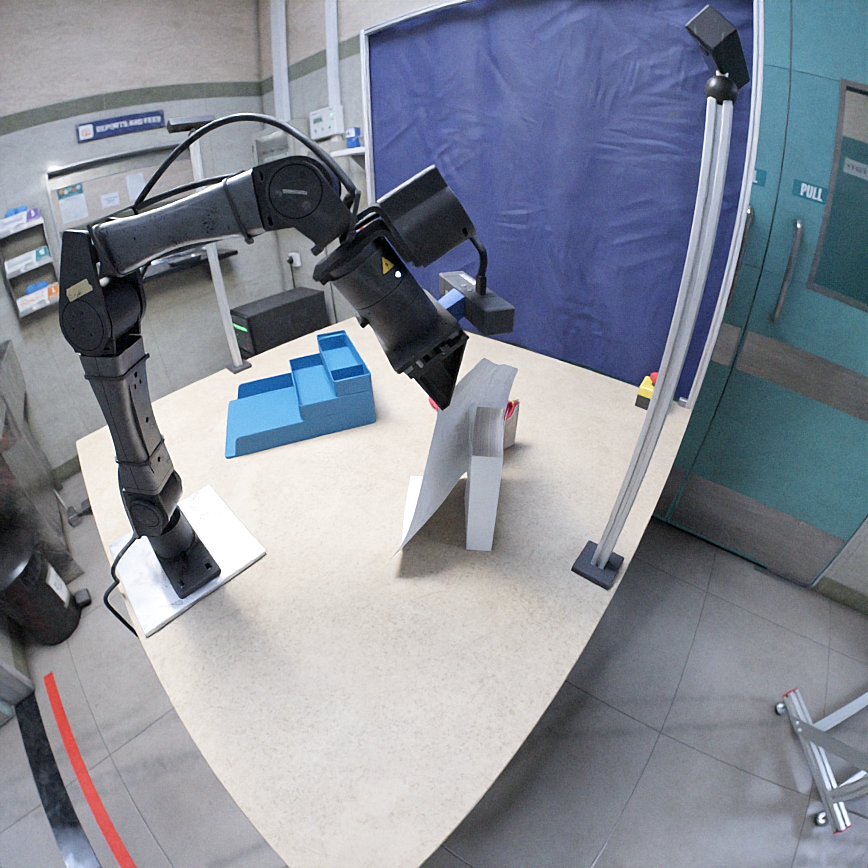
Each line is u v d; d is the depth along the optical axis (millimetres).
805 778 598
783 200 772
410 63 895
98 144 1307
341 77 1482
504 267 1059
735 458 1216
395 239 309
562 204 856
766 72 606
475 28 734
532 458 721
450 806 283
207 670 389
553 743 885
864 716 666
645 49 546
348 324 1324
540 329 1069
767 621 1085
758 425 1113
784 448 1072
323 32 1391
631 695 973
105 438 790
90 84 1107
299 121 1707
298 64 1577
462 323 1251
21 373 1337
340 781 301
